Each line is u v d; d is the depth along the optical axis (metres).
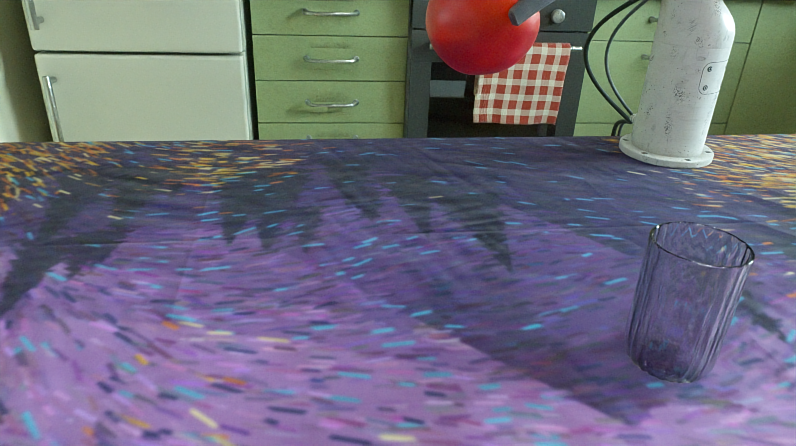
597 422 0.398
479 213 0.672
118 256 0.562
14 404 0.393
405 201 0.693
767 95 2.214
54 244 0.577
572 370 0.443
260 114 2.030
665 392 0.426
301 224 0.633
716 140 0.935
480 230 0.636
